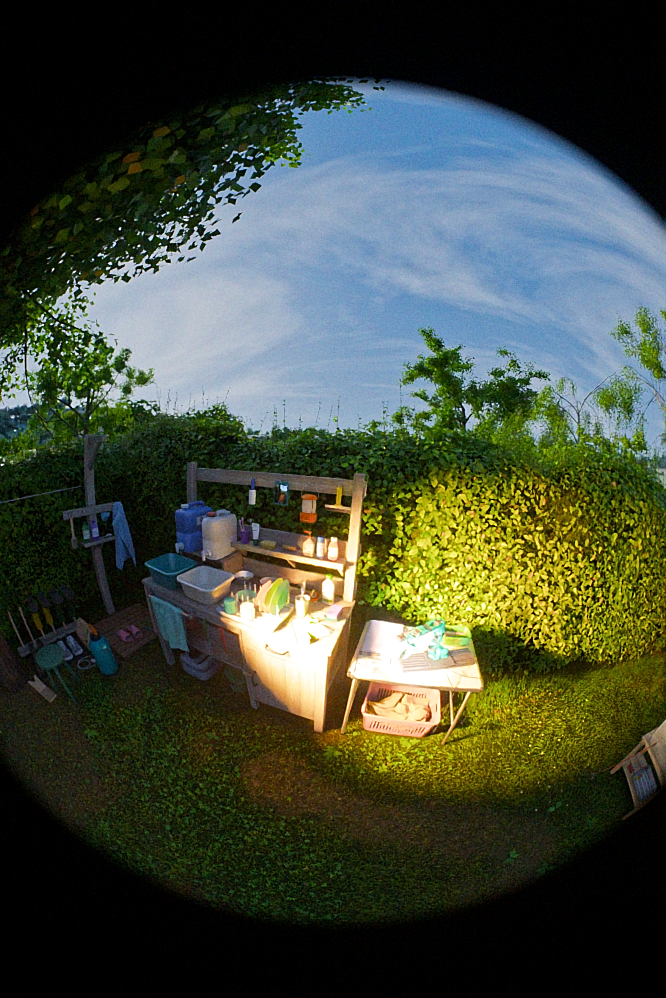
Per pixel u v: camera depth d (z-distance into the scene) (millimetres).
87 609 1937
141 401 40148
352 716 1498
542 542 1711
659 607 1188
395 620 2119
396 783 904
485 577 1662
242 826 518
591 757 575
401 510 1815
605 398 5596
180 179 446
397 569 2070
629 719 656
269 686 1369
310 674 1262
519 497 1644
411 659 1262
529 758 856
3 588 865
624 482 1365
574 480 1497
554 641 1463
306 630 1318
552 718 1135
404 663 1231
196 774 788
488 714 1387
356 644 2295
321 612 1540
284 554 1657
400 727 1293
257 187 741
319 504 1998
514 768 822
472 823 503
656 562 1173
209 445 2408
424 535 1794
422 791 830
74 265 789
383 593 2168
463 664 1214
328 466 1921
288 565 2345
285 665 1297
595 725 840
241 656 1519
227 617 1346
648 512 1187
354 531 1615
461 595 1857
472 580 1712
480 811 575
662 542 1254
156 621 1592
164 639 1633
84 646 1421
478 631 1673
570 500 1580
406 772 994
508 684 1672
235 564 1853
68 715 676
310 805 750
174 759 836
